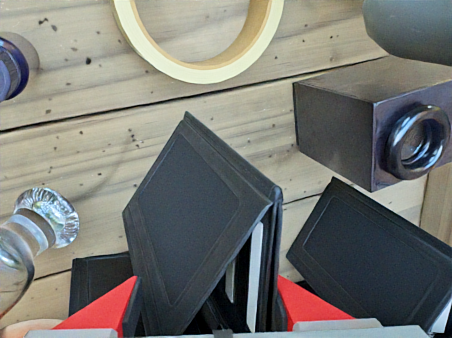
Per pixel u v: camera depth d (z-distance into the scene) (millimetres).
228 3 204
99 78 195
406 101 173
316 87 208
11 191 201
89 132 204
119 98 203
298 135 252
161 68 179
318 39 232
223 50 213
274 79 244
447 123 178
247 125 238
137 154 219
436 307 187
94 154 210
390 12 101
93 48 189
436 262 195
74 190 214
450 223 308
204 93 229
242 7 208
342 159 204
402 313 201
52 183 208
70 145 203
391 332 93
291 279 312
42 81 186
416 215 340
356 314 225
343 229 257
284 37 224
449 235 312
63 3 176
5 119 187
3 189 199
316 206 286
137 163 221
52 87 189
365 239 239
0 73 119
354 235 247
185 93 215
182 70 183
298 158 264
